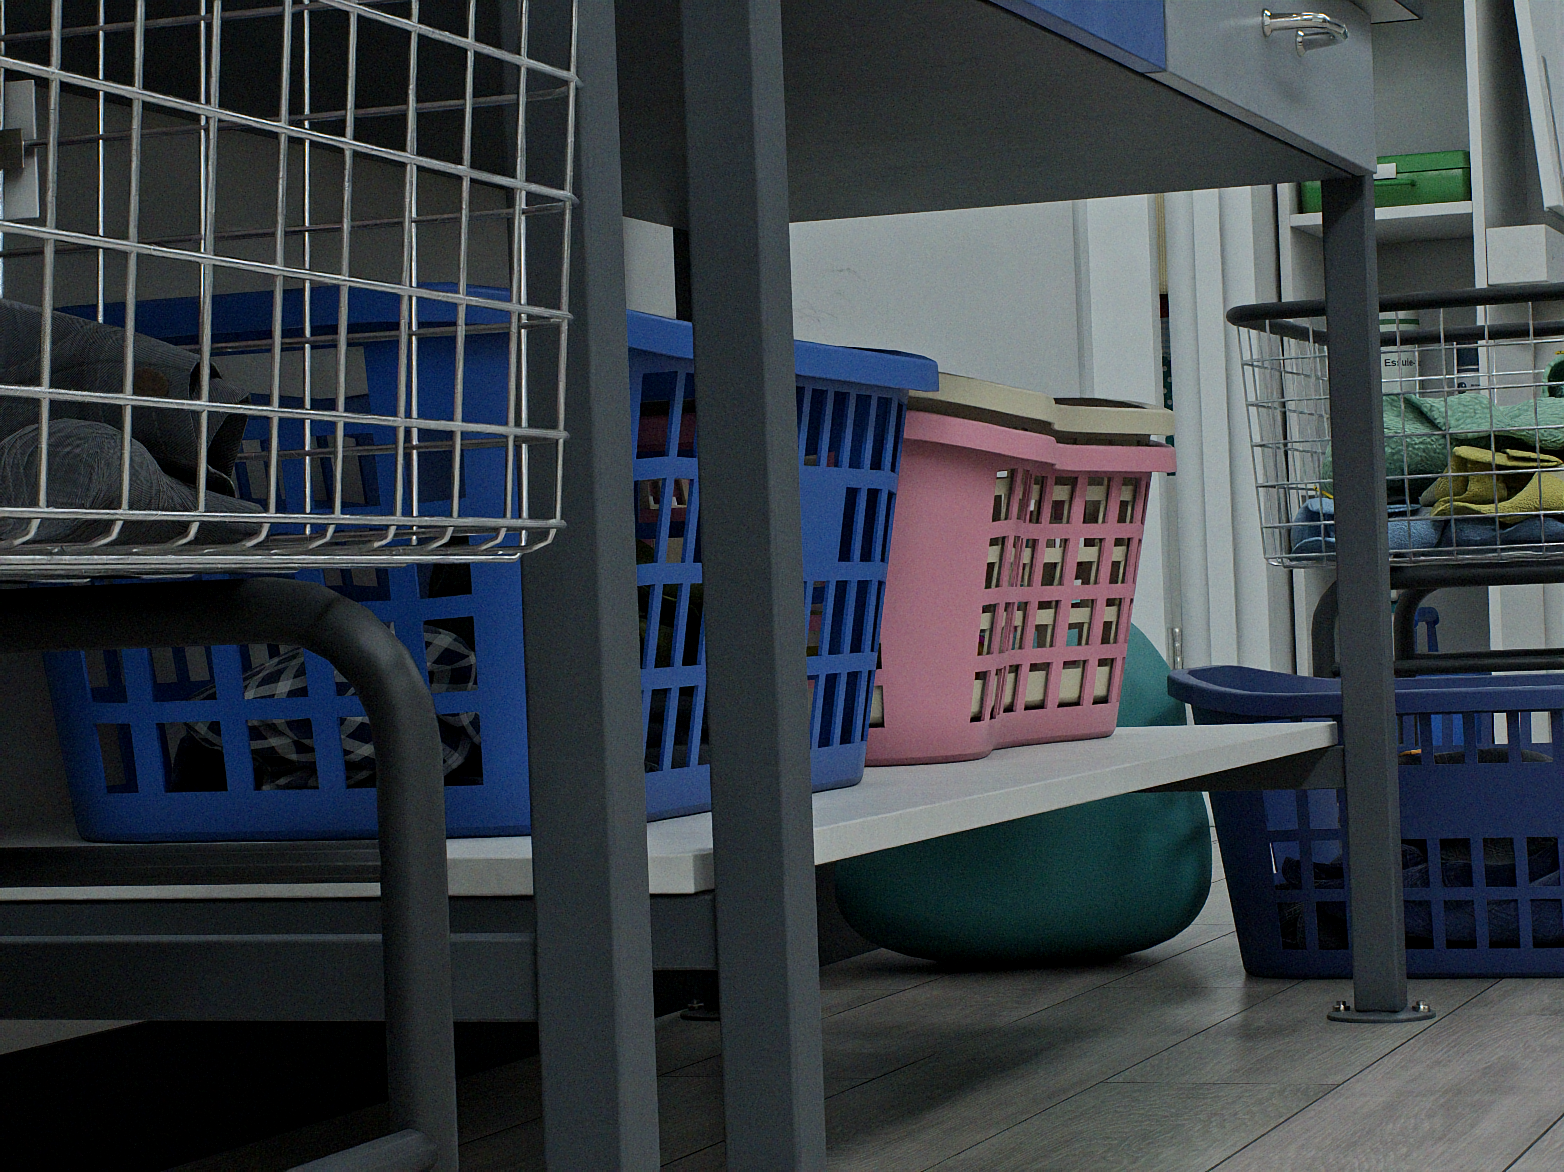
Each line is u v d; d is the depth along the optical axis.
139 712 1.928
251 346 1.416
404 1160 1.302
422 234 2.851
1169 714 3.551
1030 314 4.401
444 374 1.838
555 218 1.489
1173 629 5.516
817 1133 1.690
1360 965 2.986
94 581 2.079
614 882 1.483
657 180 2.806
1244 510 5.495
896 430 2.293
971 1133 2.435
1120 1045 2.879
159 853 1.368
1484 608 5.945
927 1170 2.283
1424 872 3.281
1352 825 2.988
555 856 1.491
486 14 2.006
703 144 1.681
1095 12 2.183
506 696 1.863
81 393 1.017
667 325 1.864
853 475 2.183
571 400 1.487
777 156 1.693
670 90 2.326
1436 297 3.742
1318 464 3.811
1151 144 2.704
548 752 1.492
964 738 2.535
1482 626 5.946
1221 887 4.378
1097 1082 2.665
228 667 1.905
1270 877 3.308
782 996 1.670
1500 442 3.866
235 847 1.360
